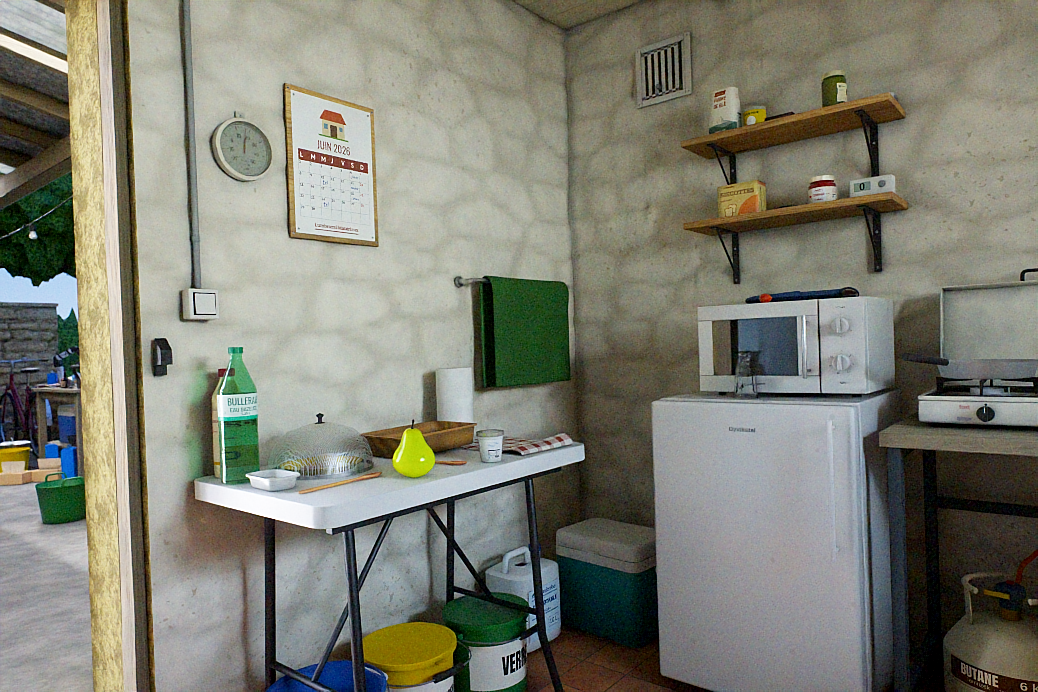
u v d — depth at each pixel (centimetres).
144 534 158.2
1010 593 168.8
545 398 275.0
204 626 166.4
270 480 143.0
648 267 268.4
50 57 349.3
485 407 246.3
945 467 206.4
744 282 243.8
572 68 288.3
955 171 202.1
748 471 180.5
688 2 254.9
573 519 288.2
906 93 209.8
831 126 215.1
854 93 219.3
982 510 193.6
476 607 205.2
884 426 188.9
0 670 227.3
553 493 277.5
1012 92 192.9
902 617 164.8
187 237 165.0
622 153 273.7
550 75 282.0
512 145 261.6
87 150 173.7
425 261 224.6
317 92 192.9
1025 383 184.8
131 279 157.5
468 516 238.5
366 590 203.6
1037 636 163.5
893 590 165.8
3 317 808.4
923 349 209.2
